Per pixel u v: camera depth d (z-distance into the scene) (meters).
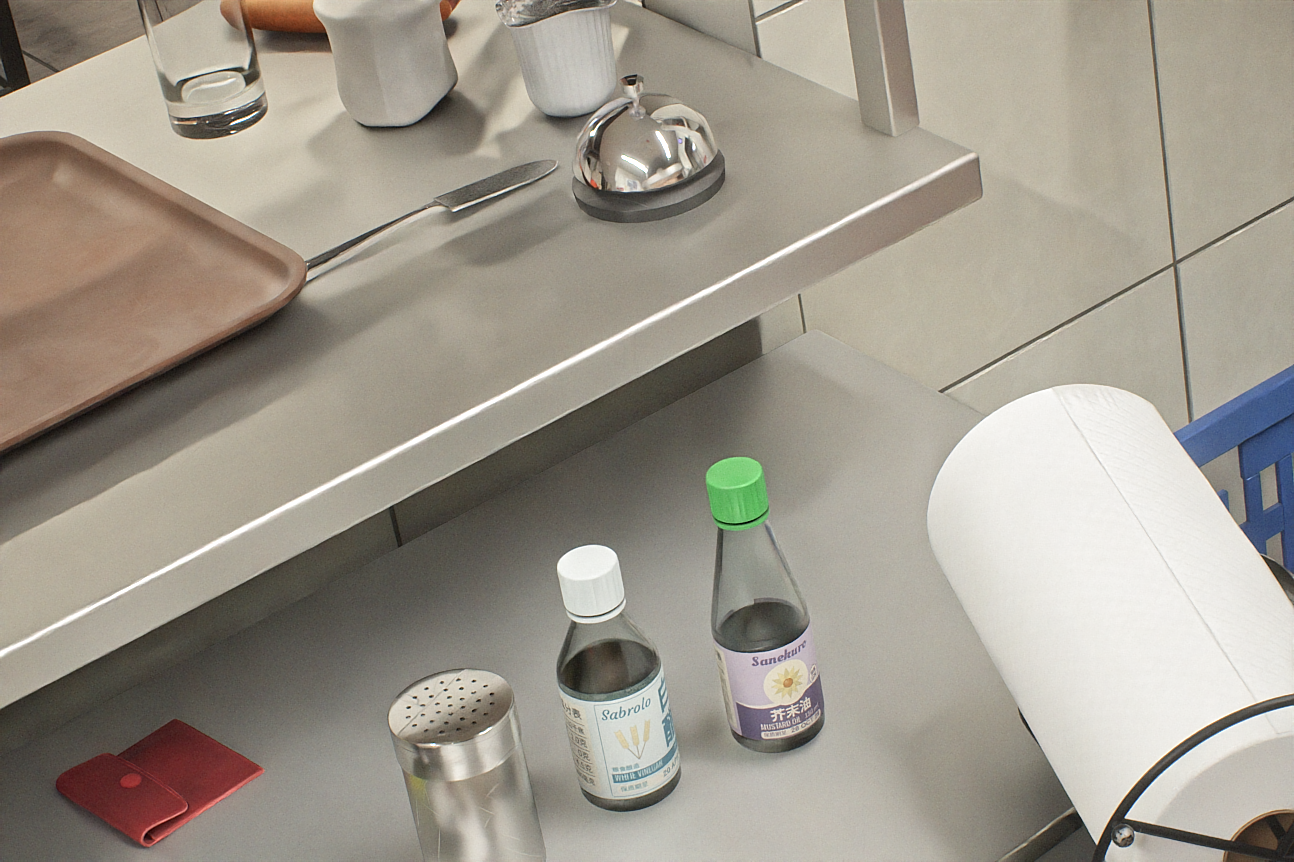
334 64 2.218
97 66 2.273
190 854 1.865
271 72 2.223
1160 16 2.322
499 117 2.119
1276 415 2.367
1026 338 2.350
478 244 1.989
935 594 1.953
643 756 1.814
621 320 1.892
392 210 2.041
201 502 1.806
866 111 2.026
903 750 1.841
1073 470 1.717
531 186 2.038
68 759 1.955
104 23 4.808
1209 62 2.363
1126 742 1.589
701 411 2.154
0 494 1.845
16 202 2.119
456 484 2.111
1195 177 2.392
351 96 2.128
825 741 1.858
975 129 2.259
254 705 1.970
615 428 2.168
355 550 2.083
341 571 2.083
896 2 1.981
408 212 2.035
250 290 1.978
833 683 1.900
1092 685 1.622
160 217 2.059
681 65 2.138
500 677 1.776
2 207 2.116
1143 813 1.564
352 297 1.961
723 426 2.135
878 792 1.815
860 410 2.125
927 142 2.005
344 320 1.941
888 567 1.983
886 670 1.902
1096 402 1.763
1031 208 2.312
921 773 1.822
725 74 2.118
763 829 1.805
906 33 1.993
